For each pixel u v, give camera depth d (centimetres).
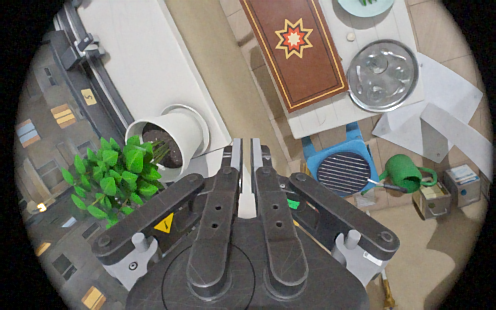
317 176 98.0
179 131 35.2
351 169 93.8
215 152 47.0
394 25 62.2
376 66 69.4
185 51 39.7
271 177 11.2
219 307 6.0
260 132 115.4
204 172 50.5
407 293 92.4
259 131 114.3
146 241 8.2
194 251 6.8
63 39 39.6
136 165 25.0
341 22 66.2
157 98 44.3
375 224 8.6
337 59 66.5
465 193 105.1
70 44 42.0
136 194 29.5
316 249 7.8
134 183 26.9
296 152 144.5
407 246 114.5
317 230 10.4
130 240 7.9
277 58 71.0
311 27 64.0
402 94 71.0
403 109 113.4
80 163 23.9
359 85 73.2
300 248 6.9
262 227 8.6
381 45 66.0
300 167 149.1
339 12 64.9
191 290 6.4
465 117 104.6
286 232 7.7
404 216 133.3
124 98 46.5
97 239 7.7
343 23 66.2
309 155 99.2
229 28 115.4
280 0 62.5
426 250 106.3
